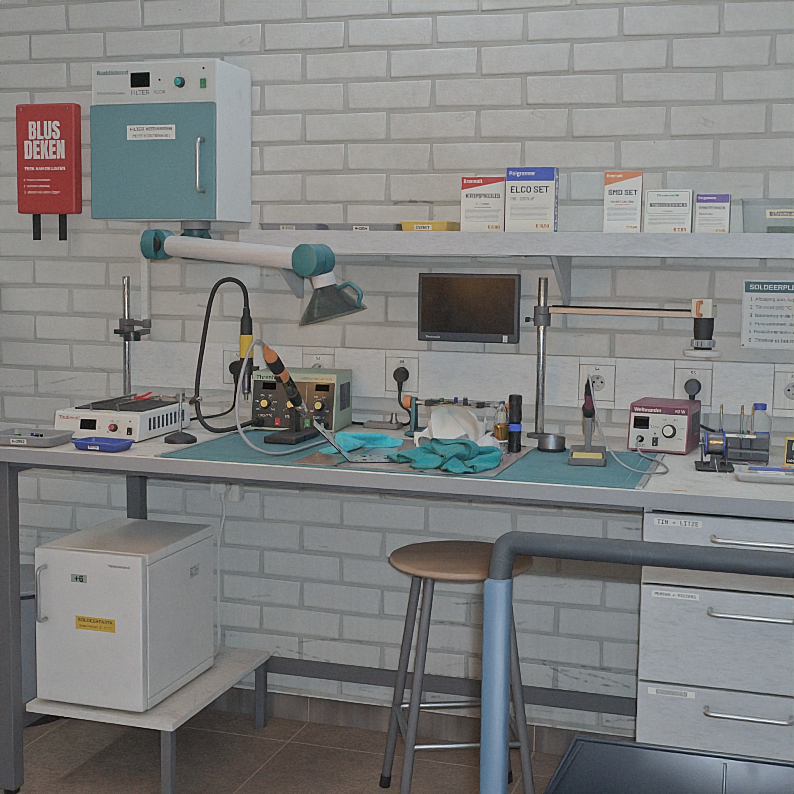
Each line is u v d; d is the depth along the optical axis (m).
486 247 2.748
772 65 2.777
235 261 2.653
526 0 2.924
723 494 2.230
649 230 2.699
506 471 2.424
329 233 2.855
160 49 3.217
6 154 3.382
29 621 3.173
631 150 2.885
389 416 3.126
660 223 2.691
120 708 2.757
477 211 2.811
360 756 3.041
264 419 2.966
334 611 3.225
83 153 3.313
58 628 2.785
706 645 2.271
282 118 3.134
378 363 3.074
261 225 2.959
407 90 3.032
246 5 3.133
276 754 3.046
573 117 2.917
